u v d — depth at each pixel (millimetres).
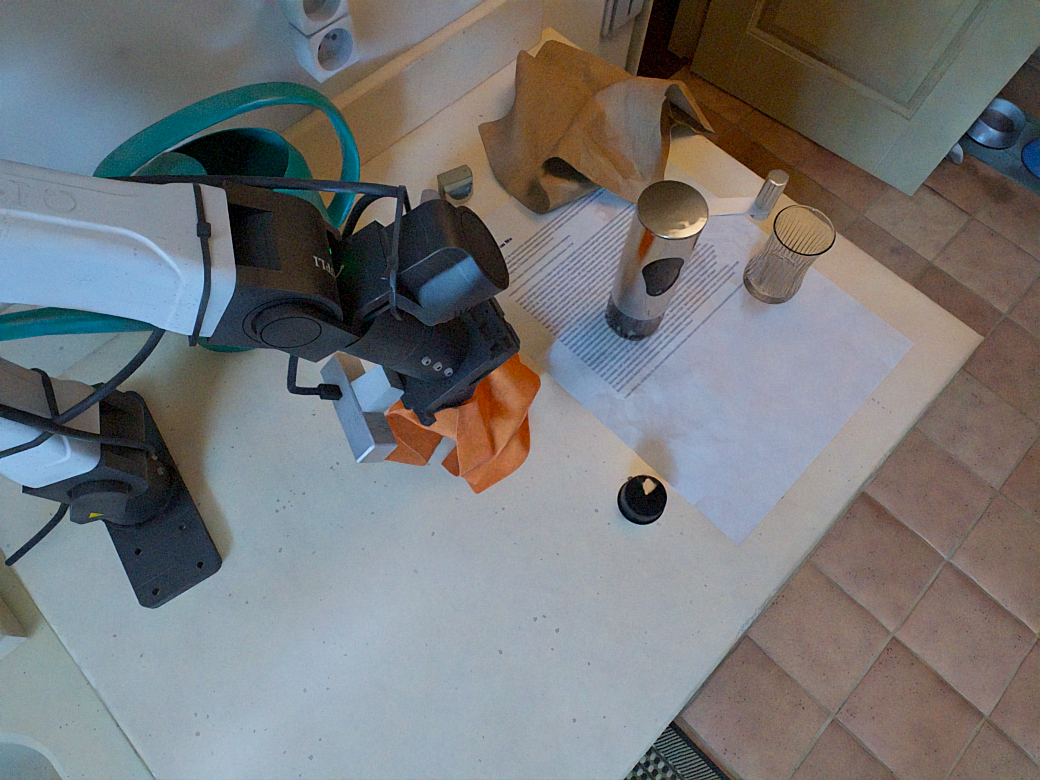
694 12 1970
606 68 835
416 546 601
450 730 543
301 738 538
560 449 640
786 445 647
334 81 685
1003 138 1963
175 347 674
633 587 591
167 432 638
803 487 631
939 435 1626
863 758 1344
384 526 607
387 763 532
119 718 541
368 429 507
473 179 768
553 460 636
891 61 1678
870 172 1933
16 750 604
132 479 496
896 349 692
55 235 288
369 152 762
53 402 433
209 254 323
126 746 552
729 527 614
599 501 621
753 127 2008
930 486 1574
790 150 1976
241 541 599
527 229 741
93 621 569
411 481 624
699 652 571
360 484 622
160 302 331
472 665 562
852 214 1887
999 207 1910
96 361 665
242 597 580
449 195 740
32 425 407
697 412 659
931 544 1521
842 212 1889
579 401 660
